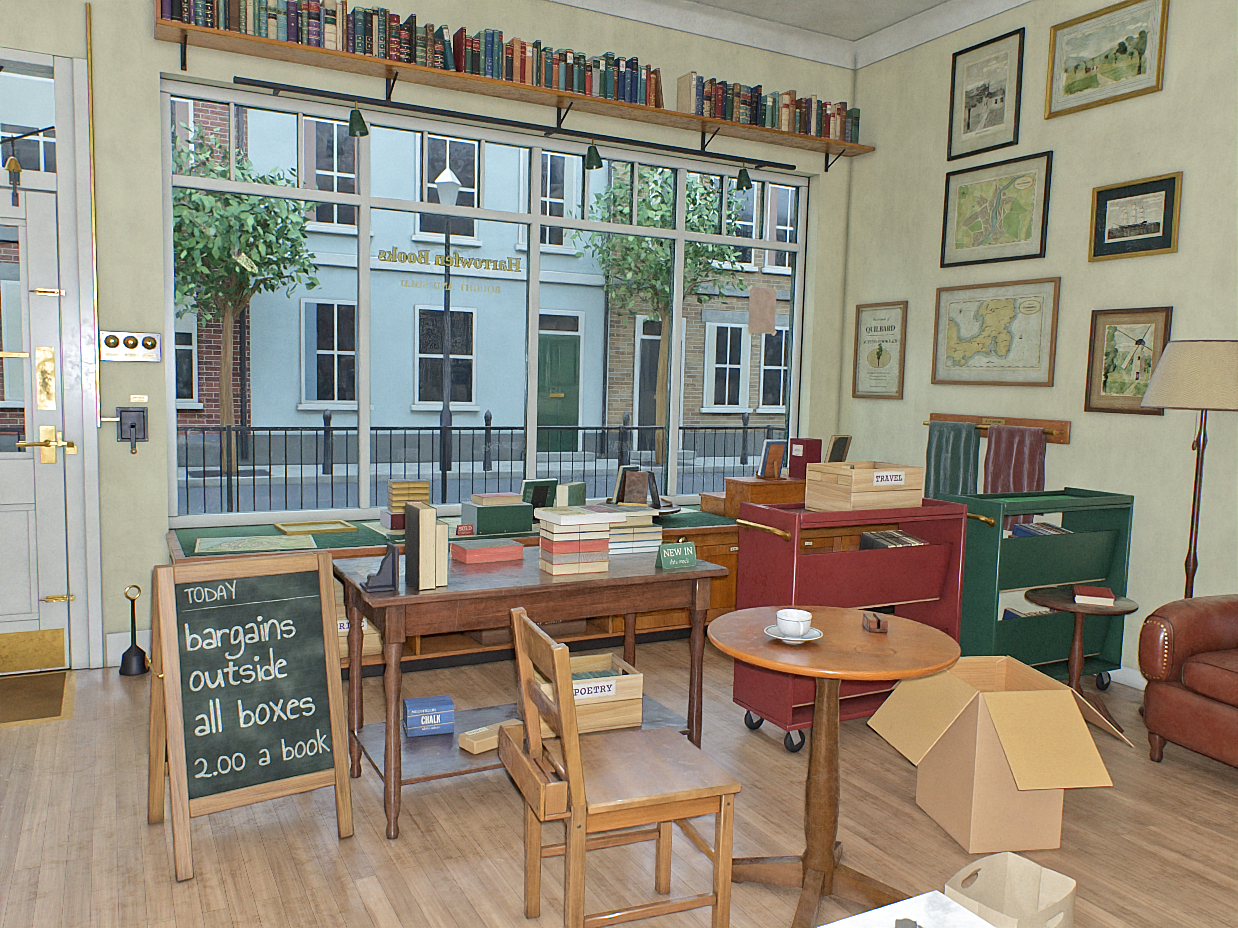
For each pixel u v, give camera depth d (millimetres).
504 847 2868
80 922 2427
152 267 4415
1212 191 4217
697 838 2411
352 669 3289
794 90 5746
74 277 4279
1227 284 4170
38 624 4344
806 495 3898
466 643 4706
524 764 2222
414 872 2712
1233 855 2936
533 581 3032
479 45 4823
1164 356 4024
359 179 4944
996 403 5268
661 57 5534
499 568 3221
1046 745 2760
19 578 4303
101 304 4334
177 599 2719
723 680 4520
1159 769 3590
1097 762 2745
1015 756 2724
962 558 3929
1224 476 4199
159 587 2690
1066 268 4866
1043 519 5019
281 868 2714
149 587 4540
